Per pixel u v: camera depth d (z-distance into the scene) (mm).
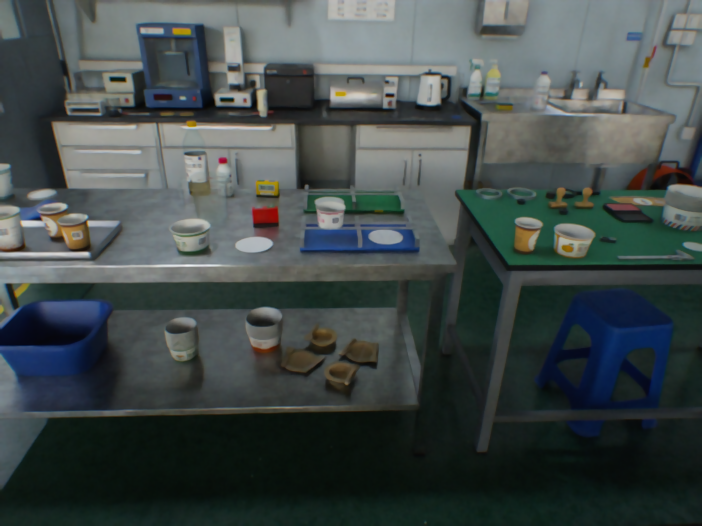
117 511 1590
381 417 1976
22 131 2797
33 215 1639
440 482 1711
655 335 1783
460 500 1651
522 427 1944
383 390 1751
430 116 3026
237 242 1517
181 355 1843
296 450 1821
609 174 3821
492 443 1869
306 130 3493
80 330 1987
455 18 3266
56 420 1927
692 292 2908
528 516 1604
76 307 1954
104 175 3017
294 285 2885
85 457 1774
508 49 3370
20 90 2781
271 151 3016
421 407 1700
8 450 1794
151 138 2963
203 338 2000
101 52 3253
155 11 3160
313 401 1696
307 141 3528
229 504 1620
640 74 3489
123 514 1581
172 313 2155
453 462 1788
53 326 1975
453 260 1447
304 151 3560
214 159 3021
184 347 1828
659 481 1733
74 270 1375
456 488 1691
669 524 1589
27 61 2848
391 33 3288
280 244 1519
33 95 2905
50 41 3089
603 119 2994
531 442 1877
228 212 1741
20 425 1900
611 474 1755
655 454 1839
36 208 1704
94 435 1864
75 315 1965
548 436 1906
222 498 1639
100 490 1656
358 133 3013
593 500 1661
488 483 1712
